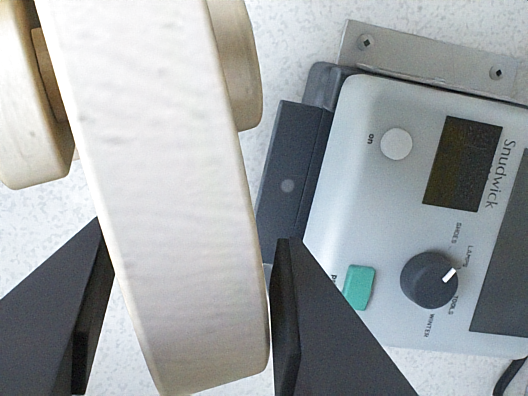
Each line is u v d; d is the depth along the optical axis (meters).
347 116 0.342
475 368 0.468
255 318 0.113
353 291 0.346
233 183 0.098
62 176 0.147
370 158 0.335
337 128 0.351
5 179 0.140
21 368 0.096
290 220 0.380
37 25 0.173
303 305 0.118
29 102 0.131
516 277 0.370
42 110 0.133
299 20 0.382
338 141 0.348
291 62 0.387
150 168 0.094
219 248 0.102
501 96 0.395
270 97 0.389
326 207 0.349
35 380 0.094
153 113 0.092
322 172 0.360
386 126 0.333
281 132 0.366
